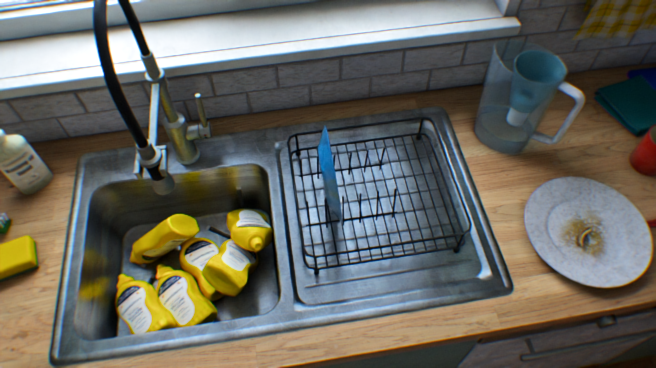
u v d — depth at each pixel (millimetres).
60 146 1185
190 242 1169
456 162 1134
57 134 1179
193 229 1143
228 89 1150
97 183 1119
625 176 1107
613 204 1050
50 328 931
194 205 1234
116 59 1047
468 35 1088
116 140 1192
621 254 990
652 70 1295
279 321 931
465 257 1006
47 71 1031
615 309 941
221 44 1067
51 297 967
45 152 1175
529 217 1029
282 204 1079
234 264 1071
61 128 1167
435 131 1096
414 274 987
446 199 1086
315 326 926
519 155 1145
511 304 944
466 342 1028
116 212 1190
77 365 892
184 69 1041
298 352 900
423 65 1185
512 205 1069
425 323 927
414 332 917
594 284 941
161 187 880
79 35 1095
